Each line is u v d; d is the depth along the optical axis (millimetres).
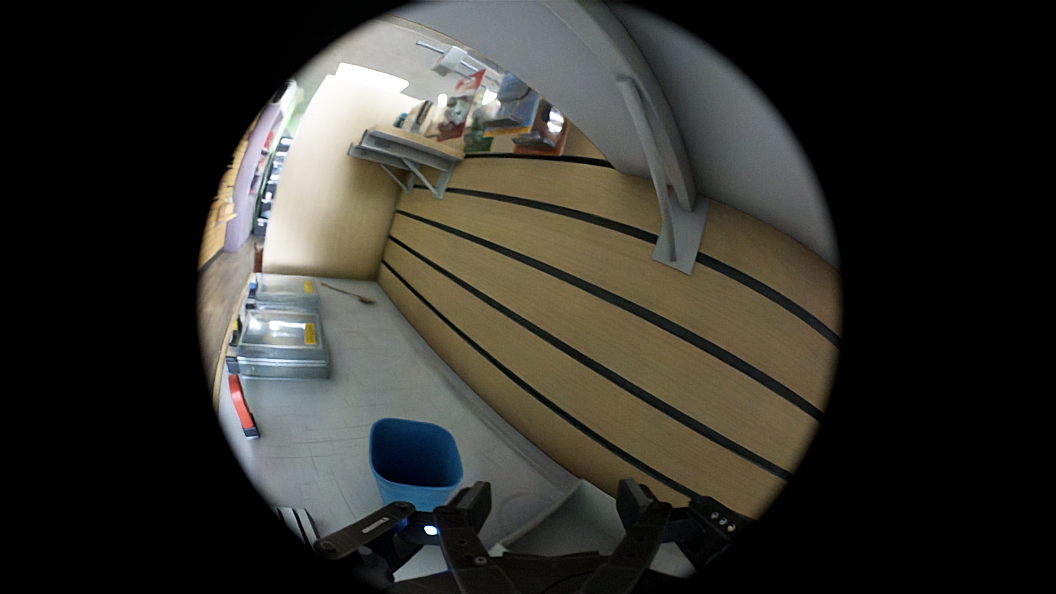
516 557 51
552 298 327
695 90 73
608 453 264
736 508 135
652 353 245
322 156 438
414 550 61
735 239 186
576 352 317
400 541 64
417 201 578
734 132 84
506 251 397
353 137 475
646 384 246
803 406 119
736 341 185
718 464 174
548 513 188
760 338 167
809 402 108
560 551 160
